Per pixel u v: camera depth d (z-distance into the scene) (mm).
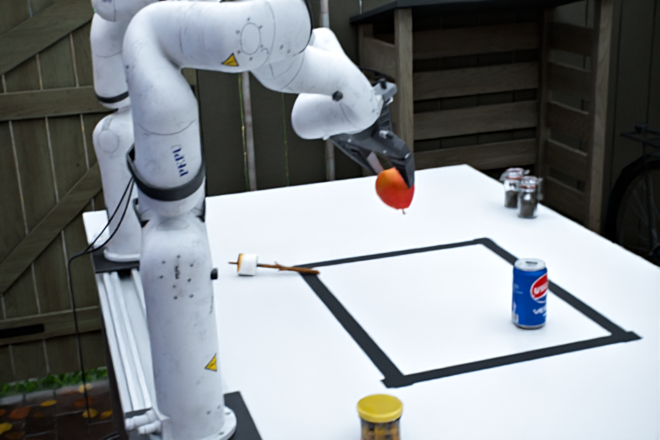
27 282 3285
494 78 3547
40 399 3338
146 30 1178
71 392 3375
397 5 2867
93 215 2473
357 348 1652
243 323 1774
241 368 1597
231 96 3287
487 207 2400
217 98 3274
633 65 3740
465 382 1517
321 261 2074
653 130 3859
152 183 1186
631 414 1403
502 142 3644
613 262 1997
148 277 1214
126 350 1615
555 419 1397
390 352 1632
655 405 1425
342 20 3327
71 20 3057
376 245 2160
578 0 3352
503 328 1706
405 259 2065
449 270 1991
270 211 2444
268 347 1671
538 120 3652
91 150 3218
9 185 3170
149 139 1167
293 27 1219
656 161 3438
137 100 1160
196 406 1281
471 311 1784
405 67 2998
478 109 3565
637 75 3759
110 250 2040
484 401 1457
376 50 3197
